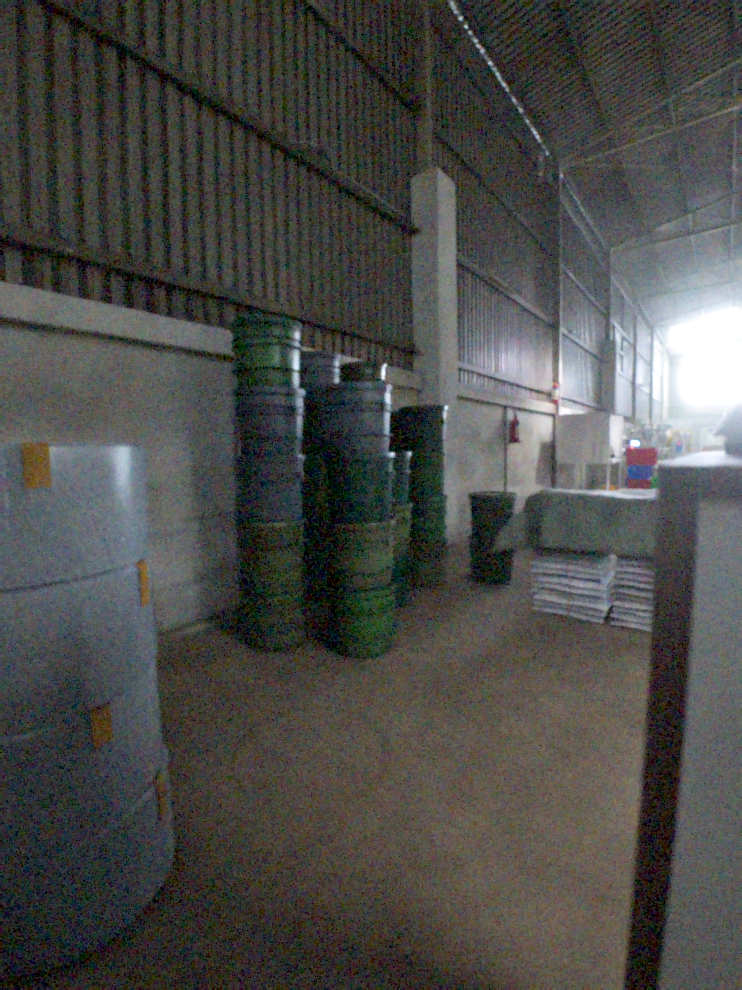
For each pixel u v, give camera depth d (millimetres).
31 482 842
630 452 10231
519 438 6907
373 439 2339
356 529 2324
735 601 217
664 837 233
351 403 2291
